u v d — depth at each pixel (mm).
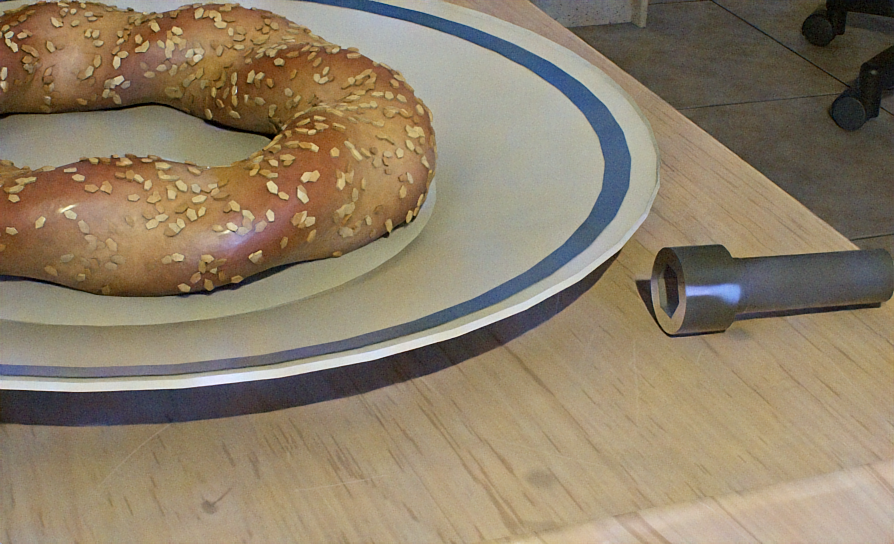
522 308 349
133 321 368
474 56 490
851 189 2345
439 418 349
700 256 377
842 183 2362
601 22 2901
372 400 354
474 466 334
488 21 506
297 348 336
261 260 375
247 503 320
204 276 373
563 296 398
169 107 476
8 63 450
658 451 342
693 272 374
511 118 456
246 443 338
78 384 313
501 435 345
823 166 2411
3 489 319
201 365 328
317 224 383
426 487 327
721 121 2541
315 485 326
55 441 335
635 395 361
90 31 465
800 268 385
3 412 343
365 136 405
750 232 433
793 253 424
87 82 463
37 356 332
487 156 439
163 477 326
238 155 448
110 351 337
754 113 2577
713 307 376
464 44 496
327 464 333
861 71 2494
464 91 474
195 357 334
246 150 451
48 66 460
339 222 390
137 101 472
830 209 2283
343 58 436
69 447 333
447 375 365
